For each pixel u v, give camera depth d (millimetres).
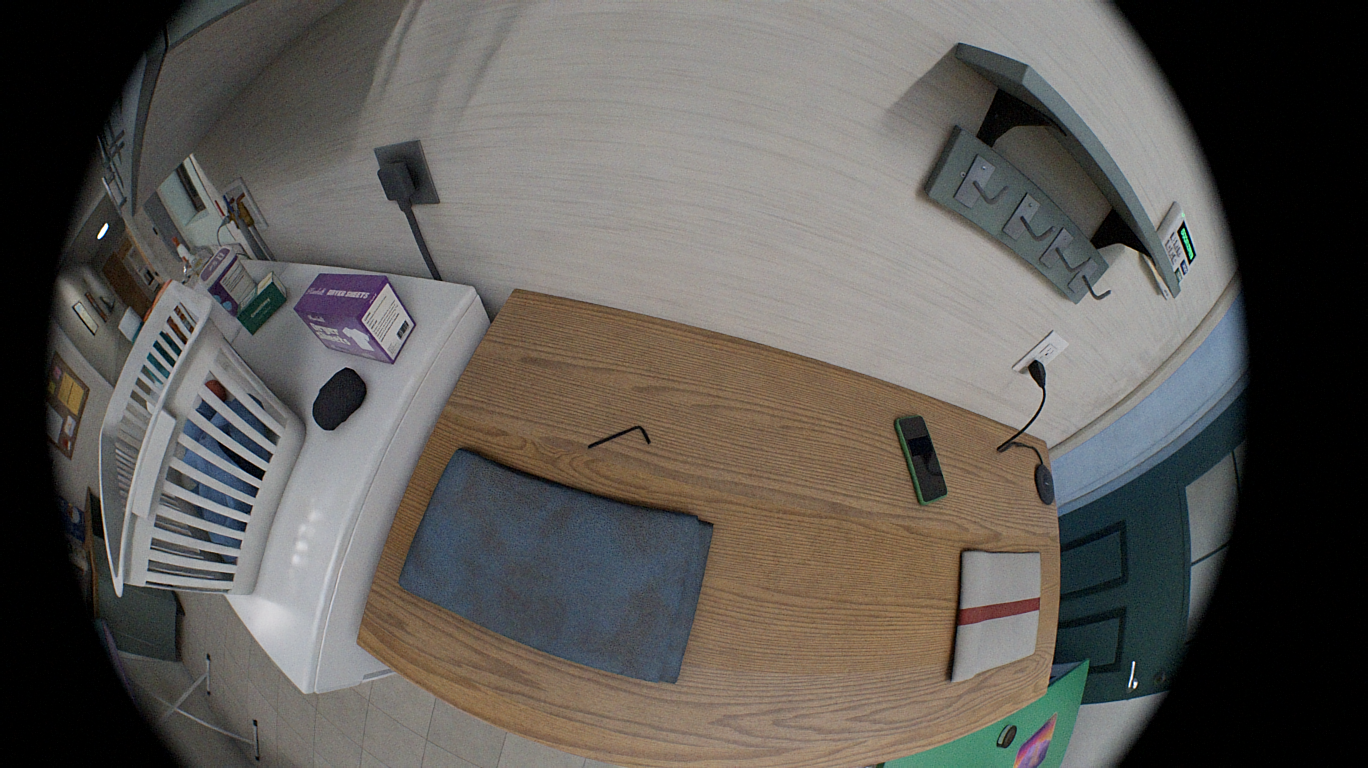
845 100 224
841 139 260
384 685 789
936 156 225
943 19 104
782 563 384
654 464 444
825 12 156
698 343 546
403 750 636
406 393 399
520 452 441
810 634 335
